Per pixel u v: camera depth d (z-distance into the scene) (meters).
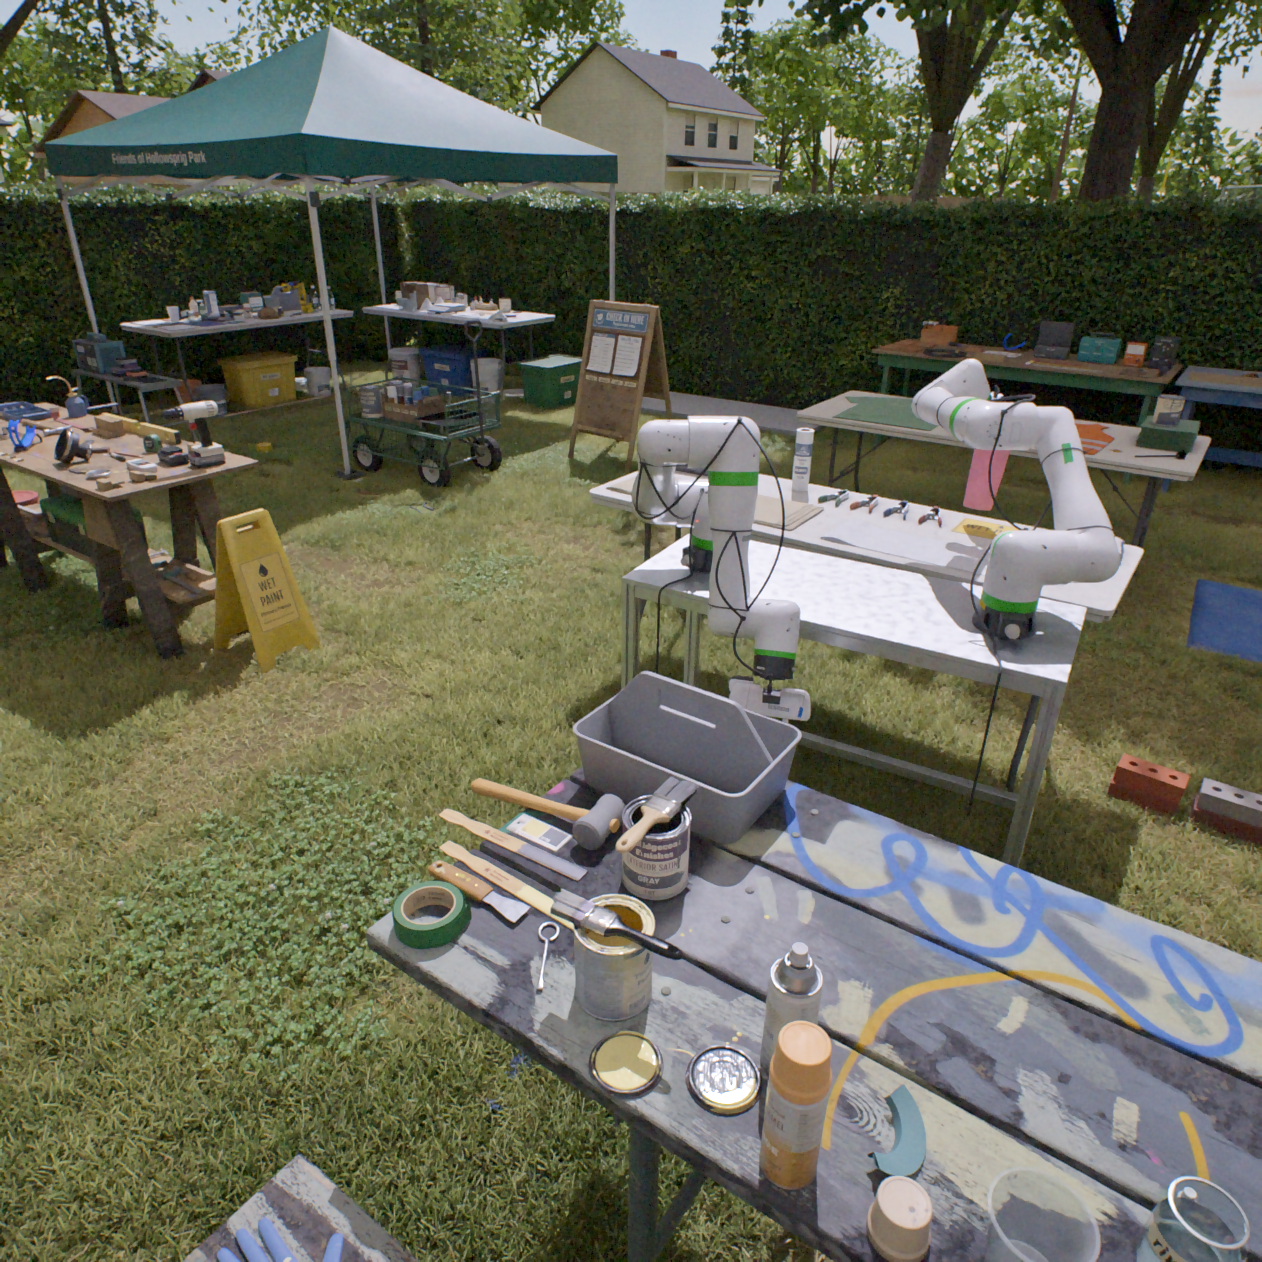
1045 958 1.290
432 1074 1.922
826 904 1.384
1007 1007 1.211
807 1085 0.911
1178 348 6.125
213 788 2.873
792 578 2.530
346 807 2.769
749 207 7.532
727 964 1.274
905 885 1.424
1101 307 6.323
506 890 1.402
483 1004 1.206
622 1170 1.743
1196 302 5.980
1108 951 1.304
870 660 3.679
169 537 4.897
